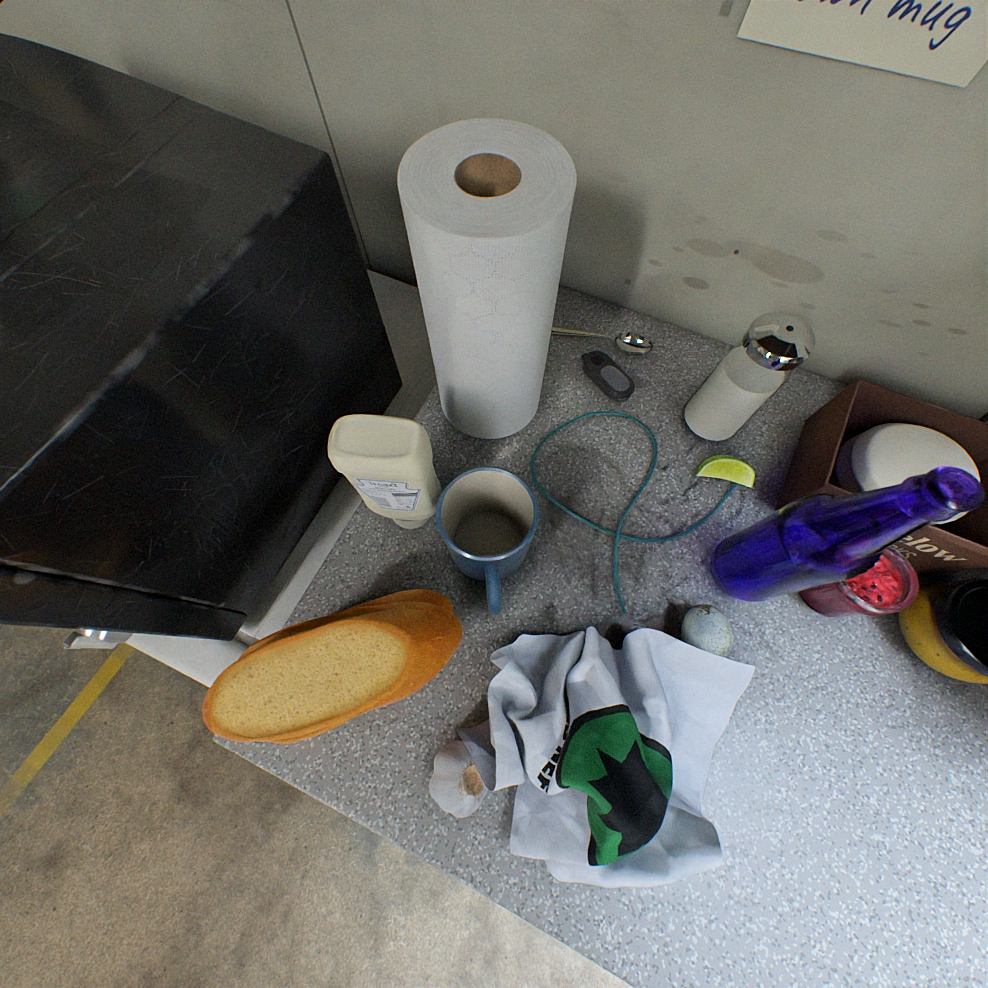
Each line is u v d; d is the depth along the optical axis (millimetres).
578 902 324
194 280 250
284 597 456
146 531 281
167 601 325
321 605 396
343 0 386
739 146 353
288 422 364
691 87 336
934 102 298
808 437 444
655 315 521
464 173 271
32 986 995
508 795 346
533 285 284
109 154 284
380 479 310
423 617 289
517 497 366
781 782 353
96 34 525
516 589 404
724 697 359
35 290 244
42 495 220
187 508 304
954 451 390
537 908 322
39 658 1228
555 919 320
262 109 509
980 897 331
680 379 489
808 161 345
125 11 485
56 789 1122
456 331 317
